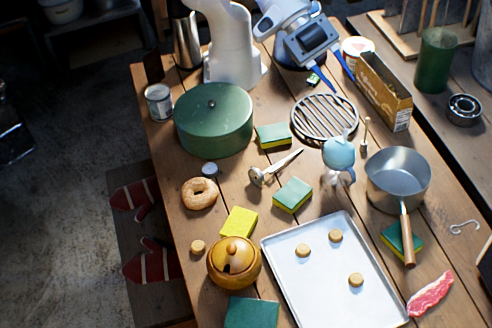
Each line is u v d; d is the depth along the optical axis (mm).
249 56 1371
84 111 2527
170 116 1372
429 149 1255
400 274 1040
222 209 1178
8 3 2518
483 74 1404
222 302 1028
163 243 1480
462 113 1319
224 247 1019
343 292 1021
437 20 1577
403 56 1521
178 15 1341
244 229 1111
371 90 1326
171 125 1362
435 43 1397
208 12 1214
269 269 1071
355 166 1234
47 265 1960
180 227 1152
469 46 1563
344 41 1412
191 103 1283
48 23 2582
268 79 1457
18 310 1833
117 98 2571
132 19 3029
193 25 1387
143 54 2794
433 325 960
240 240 1033
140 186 1601
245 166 1255
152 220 1534
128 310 1822
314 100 1390
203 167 1242
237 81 1402
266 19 936
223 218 1162
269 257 1083
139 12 2610
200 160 1277
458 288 1007
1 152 2253
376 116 1339
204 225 1152
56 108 2559
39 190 2213
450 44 1365
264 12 957
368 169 1151
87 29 3001
